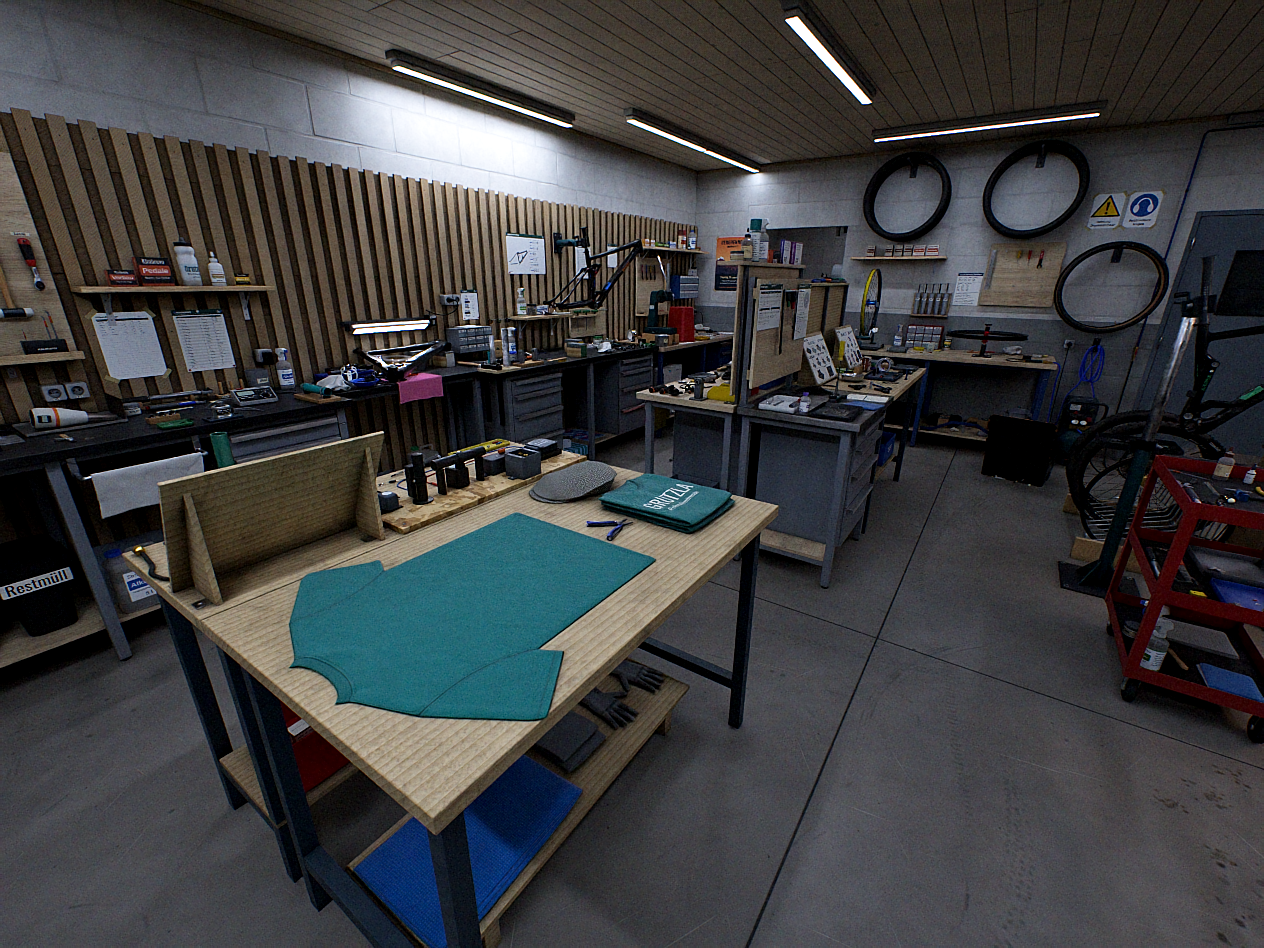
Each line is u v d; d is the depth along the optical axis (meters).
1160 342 4.526
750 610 1.776
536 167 4.348
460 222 3.818
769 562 3.078
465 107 3.733
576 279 4.916
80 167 2.286
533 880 1.444
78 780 1.715
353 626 1.069
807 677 2.192
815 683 2.160
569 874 1.460
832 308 4.008
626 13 2.563
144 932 1.321
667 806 1.651
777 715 1.999
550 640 1.041
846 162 5.445
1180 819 1.627
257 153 2.771
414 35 2.823
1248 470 2.133
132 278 2.400
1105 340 4.723
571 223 4.719
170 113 2.512
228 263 2.760
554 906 1.385
